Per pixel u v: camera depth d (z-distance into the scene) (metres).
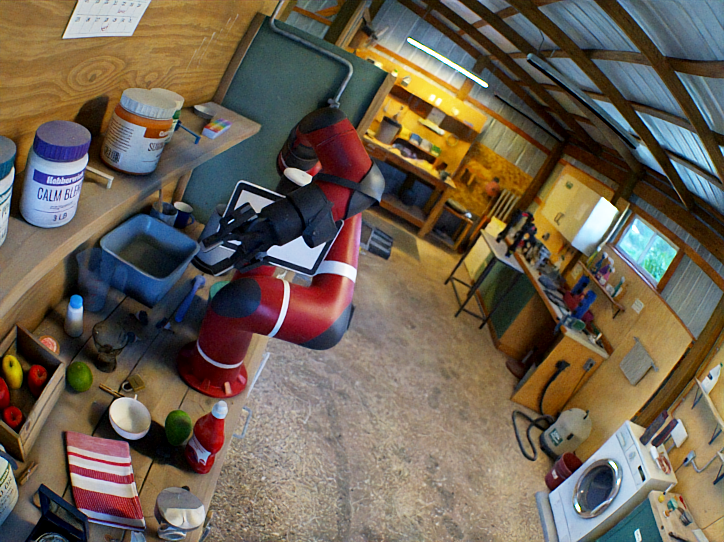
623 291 3.675
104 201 0.681
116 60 0.753
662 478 1.986
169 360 1.138
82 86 0.674
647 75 2.196
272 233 0.765
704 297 2.849
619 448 2.395
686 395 2.554
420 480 2.500
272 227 0.744
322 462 2.273
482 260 6.016
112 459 0.773
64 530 0.493
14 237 0.466
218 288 1.337
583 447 3.357
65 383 0.853
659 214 3.893
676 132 2.538
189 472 0.884
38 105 0.538
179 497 0.653
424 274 5.437
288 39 1.512
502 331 4.589
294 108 1.629
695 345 2.588
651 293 3.416
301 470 2.154
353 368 3.143
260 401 2.426
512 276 4.848
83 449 0.734
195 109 1.340
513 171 6.904
